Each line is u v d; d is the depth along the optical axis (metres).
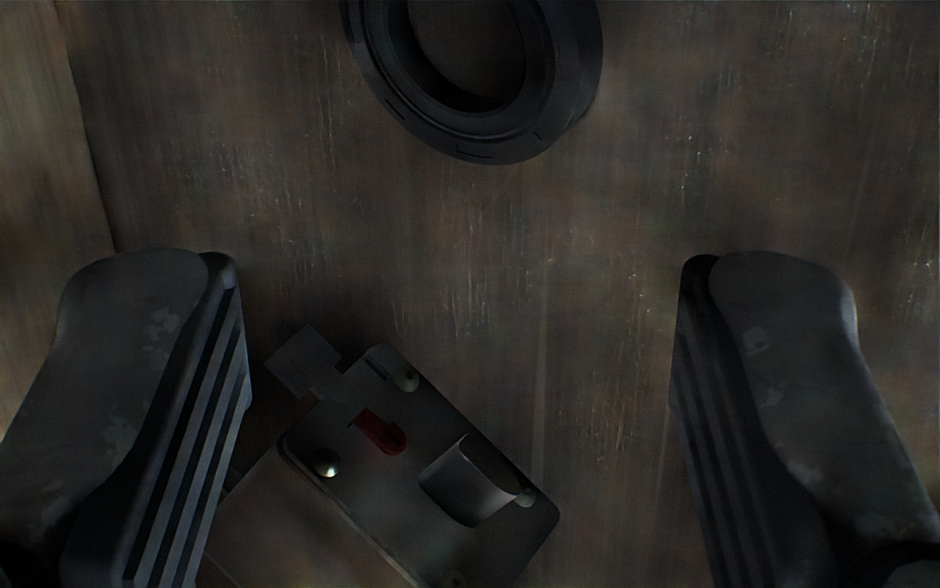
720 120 0.157
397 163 0.193
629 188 0.171
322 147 0.200
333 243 0.212
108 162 0.235
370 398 0.212
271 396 0.250
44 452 0.083
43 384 0.090
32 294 0.234
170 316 0.096
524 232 0.186
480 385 0.212
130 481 0.081
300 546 0.215
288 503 0.209
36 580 0.073
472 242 0.194
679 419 0.105
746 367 0.092
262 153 0.209
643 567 0.216
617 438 0.201
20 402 0.241
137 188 0.234
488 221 0.189
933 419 0.165
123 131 0.226
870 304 0.160
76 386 0.089
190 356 0.093
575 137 0.171
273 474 0.206
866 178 0.150
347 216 0.206
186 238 0.235
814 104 0.149
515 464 0.219
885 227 0.153
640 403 0.193
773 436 0.085
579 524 0.219
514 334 0.200
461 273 0.199
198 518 0.094
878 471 0.082
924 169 0.146
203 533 0.094
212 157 0.217
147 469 0.082
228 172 0.217
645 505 0.206
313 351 0.211
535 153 0.168
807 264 0.103
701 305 0.099
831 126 0.149
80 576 0.076
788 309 0.096
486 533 0.210
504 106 0.166
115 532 0.078
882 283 0.157
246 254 0.227
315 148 0.201
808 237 0.160
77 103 0.227
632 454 0.201
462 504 0.205
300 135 0.201
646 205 0.171
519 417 0.211
